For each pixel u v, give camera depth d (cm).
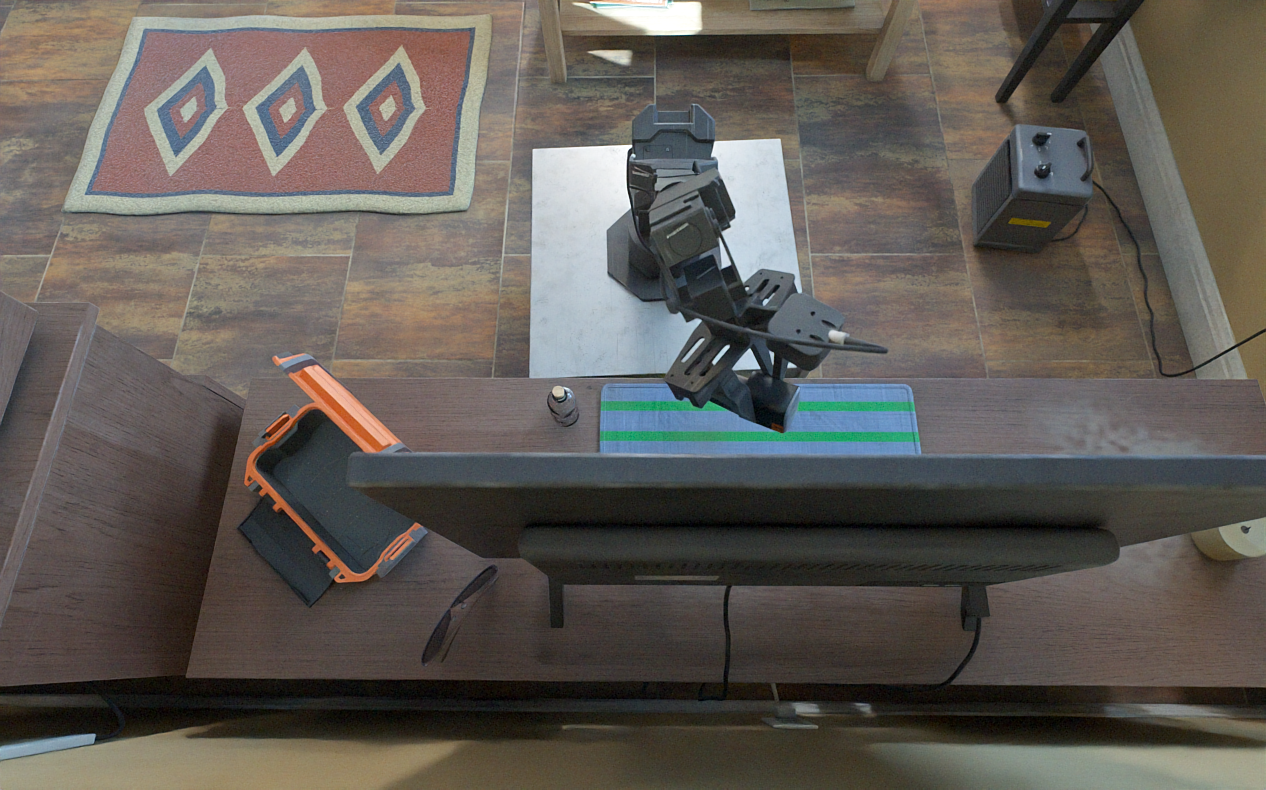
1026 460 47.6
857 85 194.0
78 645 78.4
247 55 200.4
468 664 87.7
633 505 53.5
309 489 95.4
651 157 78.7
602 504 53.2
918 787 61.5
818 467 47.6
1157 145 174.6
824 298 170.4
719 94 193.6
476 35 201.4
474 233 178.6
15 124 193.6
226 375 165.5
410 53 199.7
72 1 210.2
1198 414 98.0
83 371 79.0
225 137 190.1
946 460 47.6
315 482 95.8
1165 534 65.1
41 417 74.9
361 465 48.1
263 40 202.1
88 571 79.7
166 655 92.8
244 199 182.2
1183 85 167.7
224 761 72.0
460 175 183.9
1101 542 59.7
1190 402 98.7
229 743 84.8
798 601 89.8
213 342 168.7
